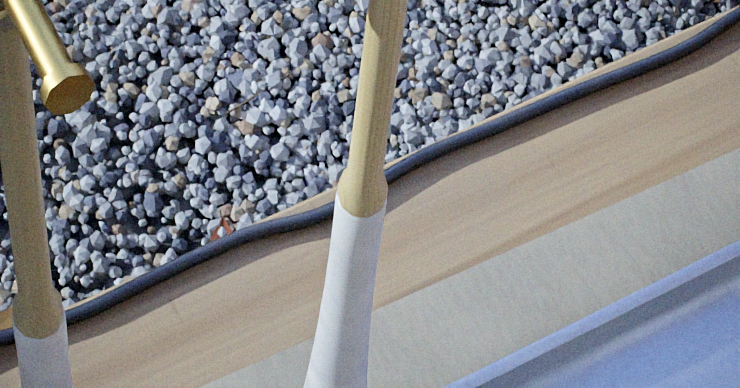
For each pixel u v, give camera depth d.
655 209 0.784
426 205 0.776
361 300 0.492
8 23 0.353
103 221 1.585
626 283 0.767
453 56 1.676
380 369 0.740
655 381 0.746
